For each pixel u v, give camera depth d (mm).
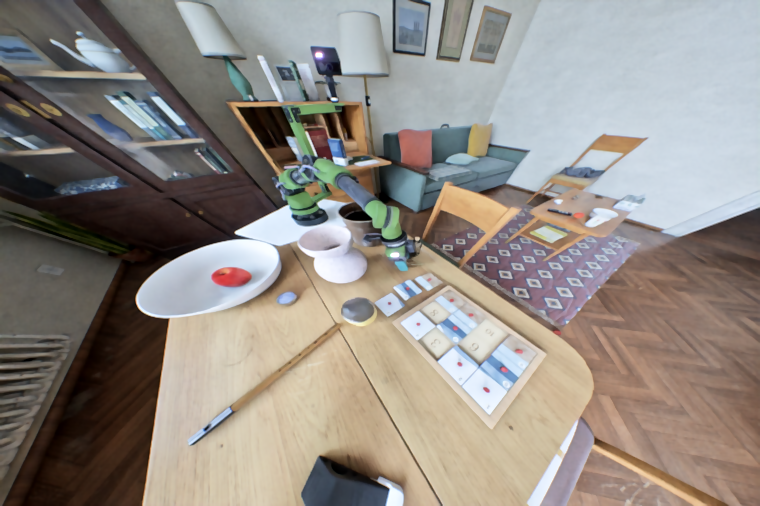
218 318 387
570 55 1588
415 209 1957
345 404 280
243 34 942
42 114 706
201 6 722
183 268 429
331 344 347
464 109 2033
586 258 1476
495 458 239
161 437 252
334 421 265
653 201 1719
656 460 660
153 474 228
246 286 443
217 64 974
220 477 226
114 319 1066
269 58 1048
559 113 1848
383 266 508
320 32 1067
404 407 278
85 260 1194
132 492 603
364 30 957
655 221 1784
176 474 228
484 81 1881
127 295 1193
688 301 1175
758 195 1314
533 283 1277
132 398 789
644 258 1486
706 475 634
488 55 1675
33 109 689
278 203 1790
